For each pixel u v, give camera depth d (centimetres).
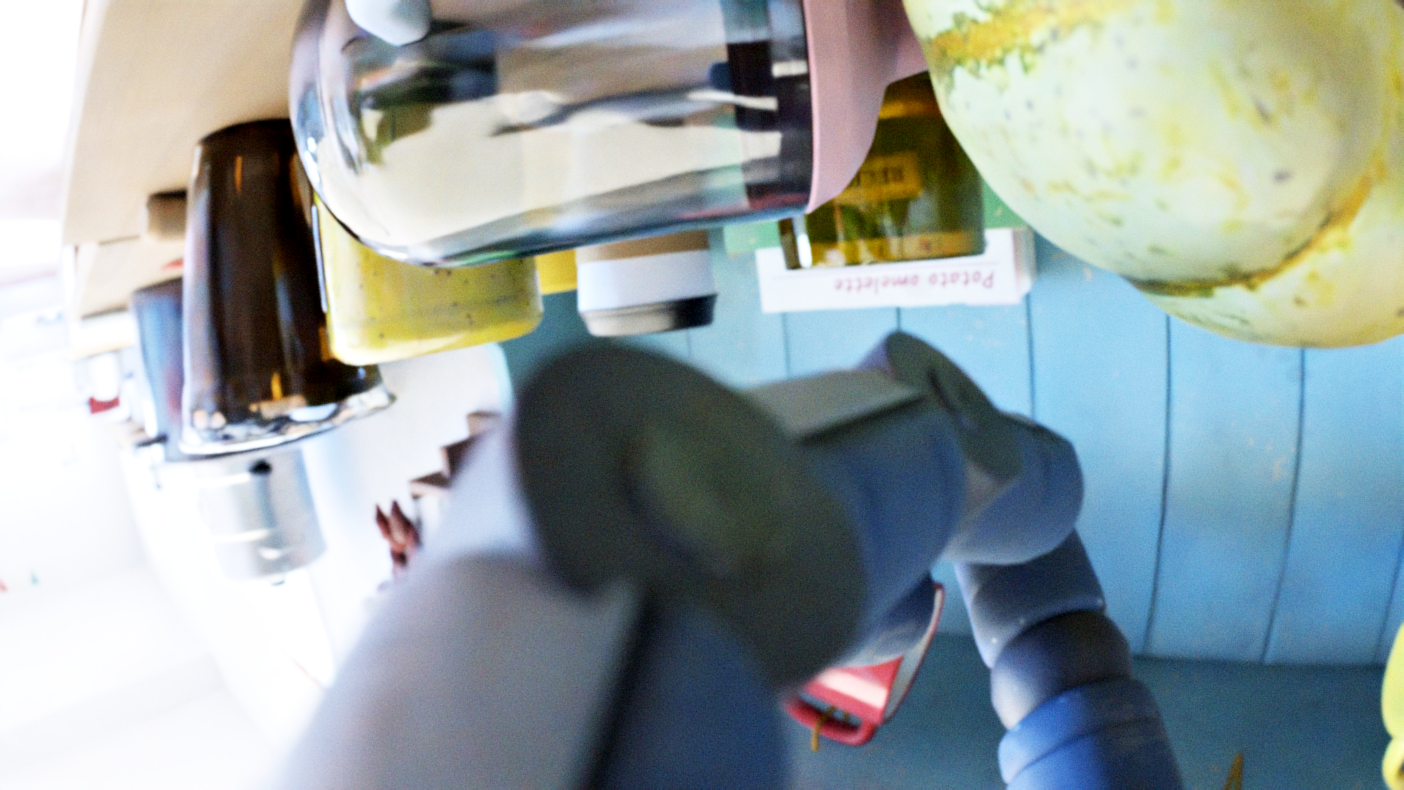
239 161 21.1
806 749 40.3
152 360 65.1
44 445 441.0
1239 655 37.7
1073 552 8.1
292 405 22.0
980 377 46.7
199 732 278.7
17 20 96.7
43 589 425.8
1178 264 5.6
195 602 313.1
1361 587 31.6
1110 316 40.5
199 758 256.3
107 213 27.0
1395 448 29.5
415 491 74.7
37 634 356.6
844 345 52.4
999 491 5.3
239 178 21.1
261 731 282.3
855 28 9.4
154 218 26.7
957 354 47.3
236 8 12.5
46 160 200.3
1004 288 35.1
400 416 98.3
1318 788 23.7
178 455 66.8
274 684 256.1
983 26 6.1
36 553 424.3
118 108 15.1
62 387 458.8
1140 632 42.3
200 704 305.9
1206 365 37.2
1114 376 41.1
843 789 36.0
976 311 45.9
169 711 293.2
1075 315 41.9
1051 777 6.1
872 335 50.9
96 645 356.9
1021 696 7.2
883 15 10.4
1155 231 5.3
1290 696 32.0
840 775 37.3
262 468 80.9
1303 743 27.6
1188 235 5.1
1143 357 39.7
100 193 23.0
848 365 52.5
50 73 133.8
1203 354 37.2
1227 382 36.5
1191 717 34.1
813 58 9.3
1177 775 5.7
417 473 98.6
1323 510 33.2
